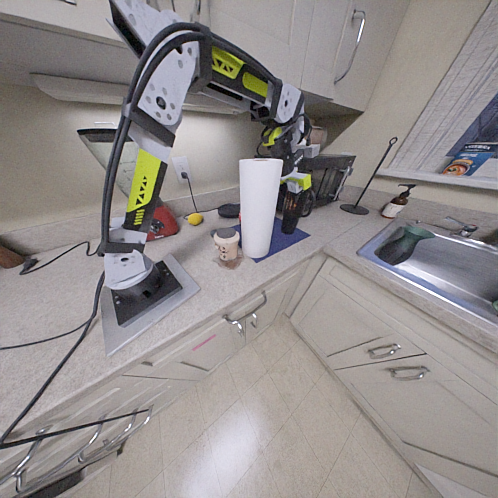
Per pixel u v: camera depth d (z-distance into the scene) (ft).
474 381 0.970
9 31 0.560
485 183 1.443
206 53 0.492
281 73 1.130
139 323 0.876
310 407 2.361
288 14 0.953
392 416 1.747
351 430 2.138
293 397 2.469
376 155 2.204
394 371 1.477
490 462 1.056
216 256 1.457
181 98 0.540
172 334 0.851
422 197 1.952
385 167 2.167
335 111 2.104
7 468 0.775
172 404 2.421
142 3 0.384
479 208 1.592
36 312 0.968
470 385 0.999
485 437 1.033
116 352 0.772
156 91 0.491
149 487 1.781
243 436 2.127
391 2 1.349
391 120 1.926
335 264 1.657
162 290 1.028
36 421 0.592
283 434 2.133
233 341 2.167
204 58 0.500
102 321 0.887
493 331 0.807
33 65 0.789
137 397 1.261
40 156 1.240
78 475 1.473
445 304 0.962
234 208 2.421
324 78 1.364
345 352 2.050
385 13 1.382
